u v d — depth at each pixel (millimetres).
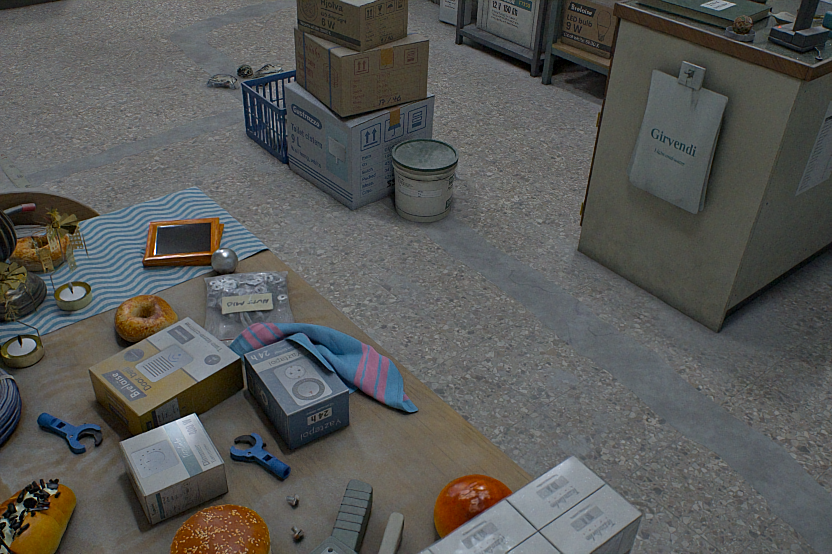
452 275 2637
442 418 1028
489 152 3387
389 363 1084
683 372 2287
